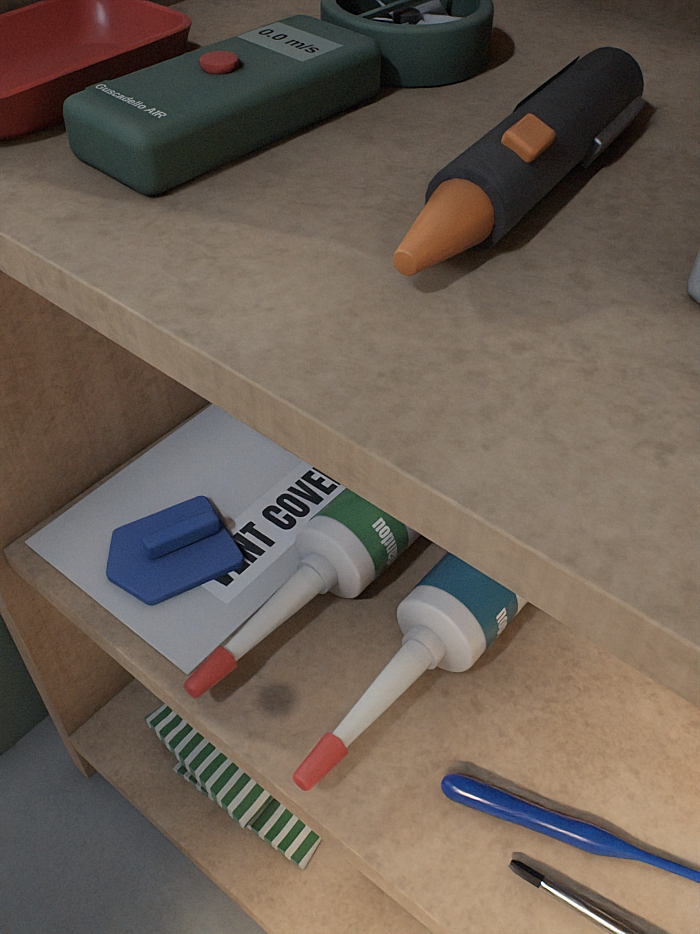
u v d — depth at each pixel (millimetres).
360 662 467
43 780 725
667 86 365
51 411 494
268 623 450
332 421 218
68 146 318
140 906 657
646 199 298
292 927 578
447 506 202
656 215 290
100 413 527
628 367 235
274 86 305
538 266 267
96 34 380
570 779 423
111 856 683
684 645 176
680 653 178
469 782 408
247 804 614
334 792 417
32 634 577
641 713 448
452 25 344
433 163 312
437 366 233
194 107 288
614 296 257
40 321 457
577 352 239
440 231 246
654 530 195
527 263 269
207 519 507
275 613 453
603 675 463
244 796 616
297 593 461
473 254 271
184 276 261
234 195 294
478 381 229
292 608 459
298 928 577
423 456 210
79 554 512
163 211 287
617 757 431
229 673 461
